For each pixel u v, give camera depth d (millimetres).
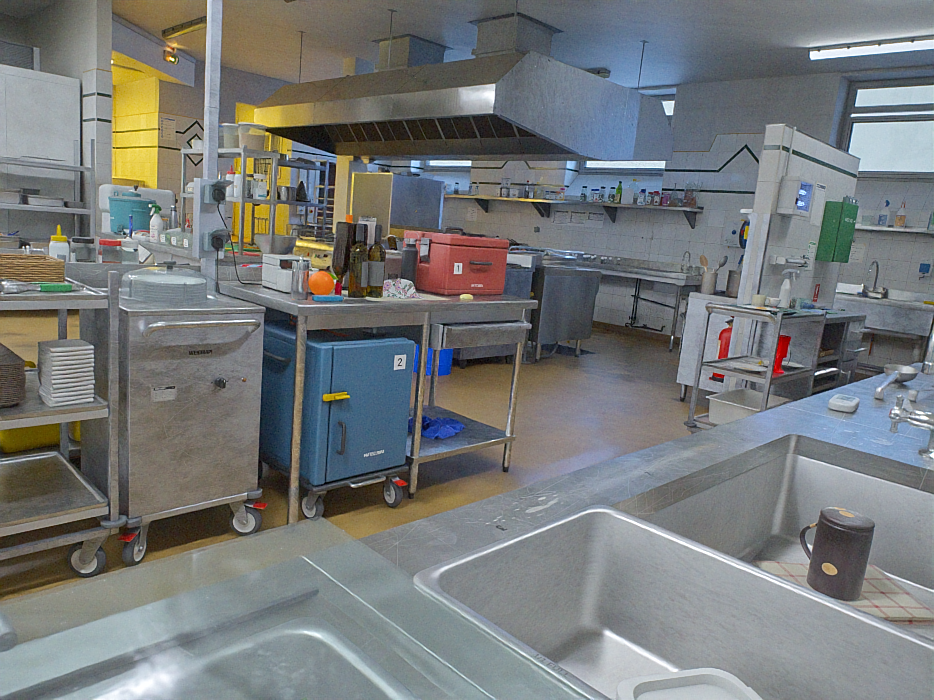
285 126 7258
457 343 3007
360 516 2852
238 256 4420
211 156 2756
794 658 694
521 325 3243
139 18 7695
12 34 8146
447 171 11837
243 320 2309
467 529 768
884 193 7084
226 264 4374
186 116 9737
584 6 5889
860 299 6508
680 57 7202
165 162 9659
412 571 665
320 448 2632
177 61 8986
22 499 2139
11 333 5652
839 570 1080
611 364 6830
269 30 7698
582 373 6248
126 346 2152
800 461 1315
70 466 2406
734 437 1249
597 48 7166
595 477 973
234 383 2412
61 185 6854
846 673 661
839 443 1276
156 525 2603
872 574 1191
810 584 1120
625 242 9099
